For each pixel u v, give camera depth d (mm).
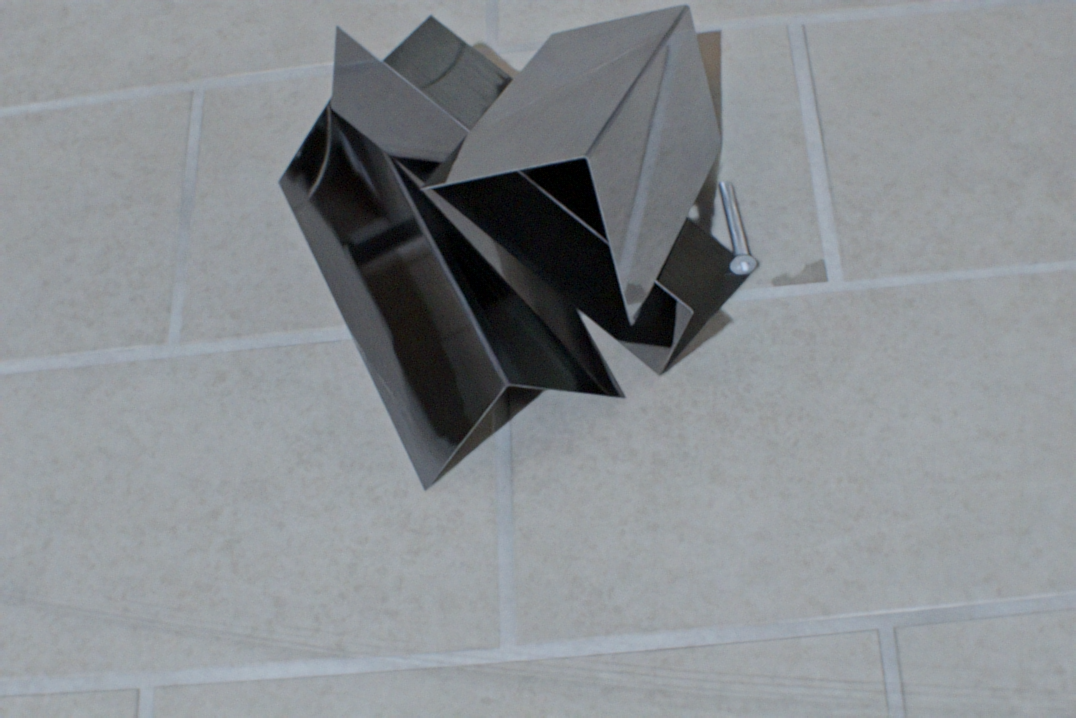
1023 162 764
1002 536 671
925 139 777
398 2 861
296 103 834
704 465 705
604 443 716
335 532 709
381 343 742
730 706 650
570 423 723
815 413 711
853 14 823
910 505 684
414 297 727
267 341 765
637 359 735
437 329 714
